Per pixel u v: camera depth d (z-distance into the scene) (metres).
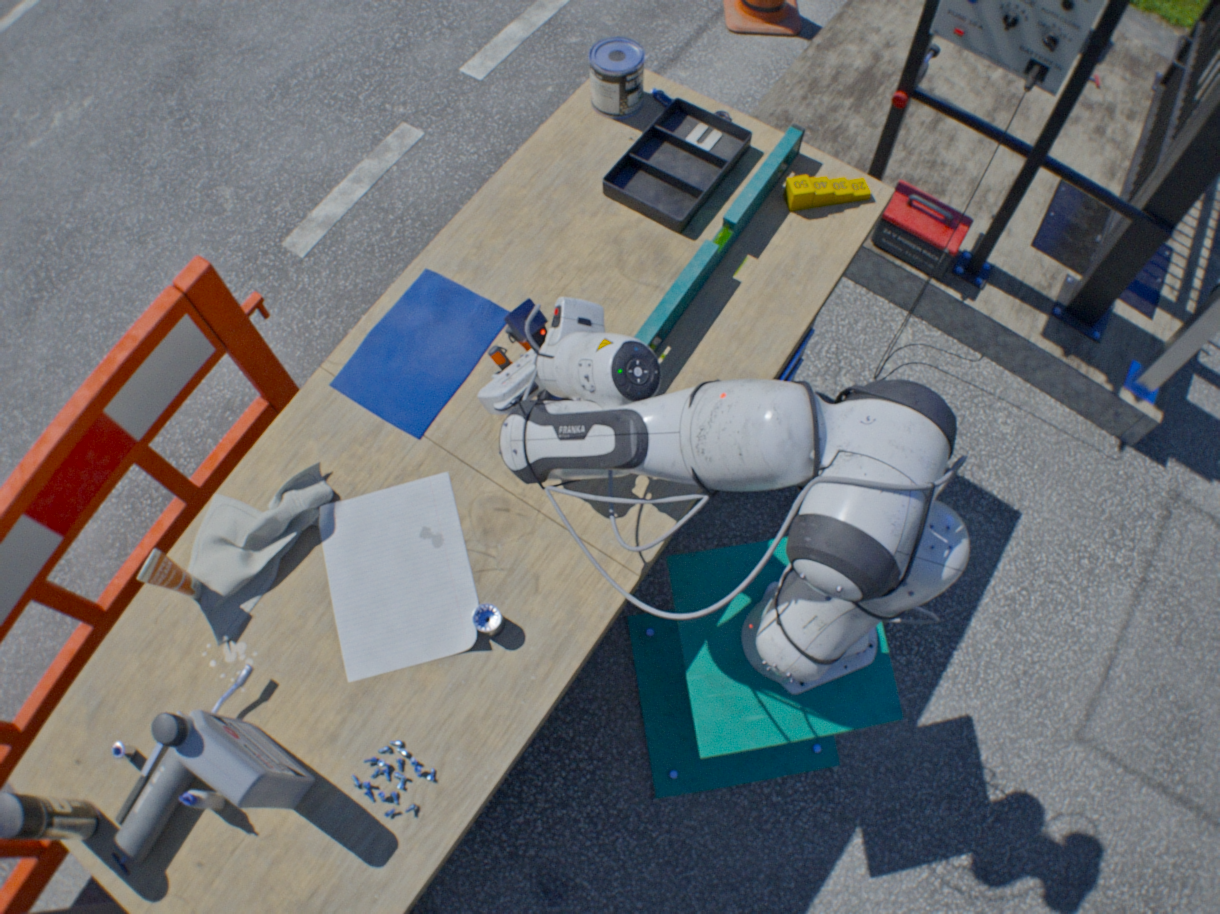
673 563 1.424
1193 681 1.990
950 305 2.295
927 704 2.003
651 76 1.635
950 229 2.163
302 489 1.278
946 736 1.970
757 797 1.929
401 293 1.439
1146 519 2.174
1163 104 2.405
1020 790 1.909
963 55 2.647
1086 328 2.208
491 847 1.891
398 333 1.407
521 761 1.971
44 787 1.111
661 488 1.296
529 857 1.882
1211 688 1.979
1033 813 1.884
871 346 2.392
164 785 1.069
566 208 1.503
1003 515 2.189
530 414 0.977
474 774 1.136
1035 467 2.238
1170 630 2.048
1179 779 1.889
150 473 1.468
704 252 1.380
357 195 2.608
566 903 1.839
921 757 1.953
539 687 1.183
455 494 1.296
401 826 1.107
